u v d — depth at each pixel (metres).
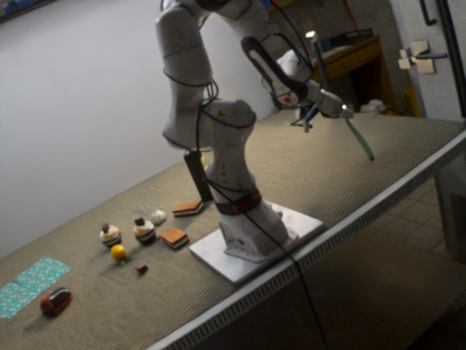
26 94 1.844
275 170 1.662
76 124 1.970
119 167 2.096
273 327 1.857
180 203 1.623
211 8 1.023
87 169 2.027
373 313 1.704
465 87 1.348
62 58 1.890
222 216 1.180
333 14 3.705
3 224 1.882
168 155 2.201
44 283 1.475
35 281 1.518
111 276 1.353
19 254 1.857
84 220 1.949
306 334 1.744
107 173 2.074
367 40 3.334
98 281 1.352
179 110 1.083
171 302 1.104
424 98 1.794
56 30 1.855
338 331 1.690
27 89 1.842
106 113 2.026
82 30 1.909
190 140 1.102
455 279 1.680
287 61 1.284
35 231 1.955
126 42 2.012
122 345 1.003
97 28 1.938
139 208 1.826
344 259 2.113
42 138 1.908
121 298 1.208
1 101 1.798
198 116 1.060
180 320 1.020
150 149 2.153
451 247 2.068
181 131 1.101
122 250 1.415
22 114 1.850
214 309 1.019
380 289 1.817
